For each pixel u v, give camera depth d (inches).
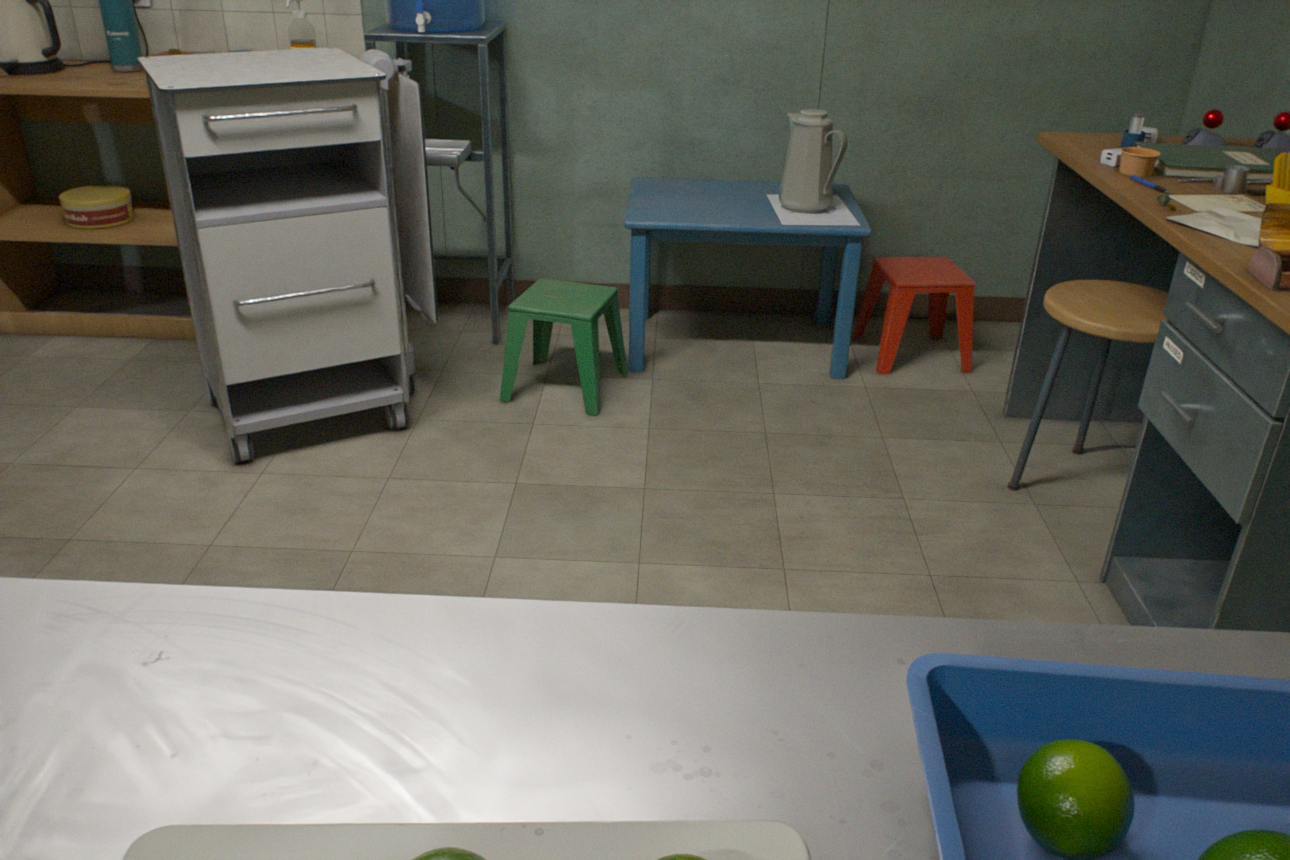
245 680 21.08
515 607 23.37
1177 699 19.13
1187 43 118.43
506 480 96.82
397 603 23.40
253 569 83.71
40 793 18.41
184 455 99.57
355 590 81.58
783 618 23.24
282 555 85.50
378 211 93.54
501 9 119.56
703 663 21.85
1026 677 19.25
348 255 93.92
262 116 84.56
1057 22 117.93
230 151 85.47
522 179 128.66
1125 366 107.27
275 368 95.09
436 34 108.74
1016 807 18.45
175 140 83.12
